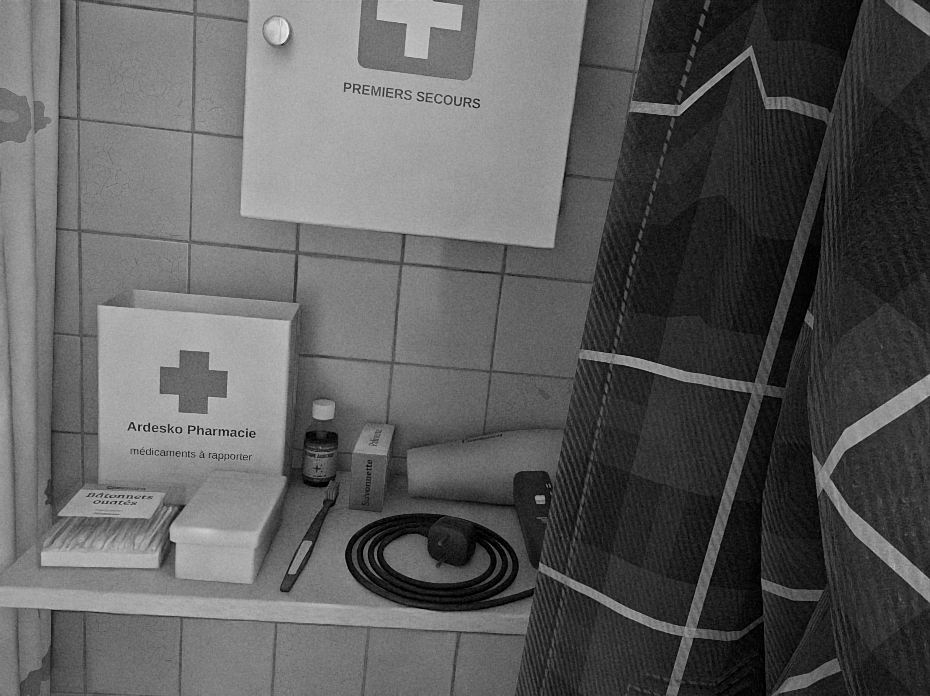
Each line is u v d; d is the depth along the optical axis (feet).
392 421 2.557
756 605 0.780
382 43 1.878
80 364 2.434
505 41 1.900
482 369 2.537
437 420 2.567
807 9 0.676
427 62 1.897
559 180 1.994
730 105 0.709
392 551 2.050
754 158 0.703
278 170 1.935
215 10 2.207
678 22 0.717
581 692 0.827
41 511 2.361
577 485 0.829
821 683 0.577
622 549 0.794
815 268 0.716
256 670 2.752
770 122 0.695
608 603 0.806
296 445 2.552
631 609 0.784
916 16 0.493
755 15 0.692
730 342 0.725
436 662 2.800
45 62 2.065
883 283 0.498
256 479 2.068
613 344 0.789
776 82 0.690
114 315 2.023
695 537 0.751
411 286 2.448
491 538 2.156
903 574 0.493
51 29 2.059
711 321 0.732
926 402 0.483
